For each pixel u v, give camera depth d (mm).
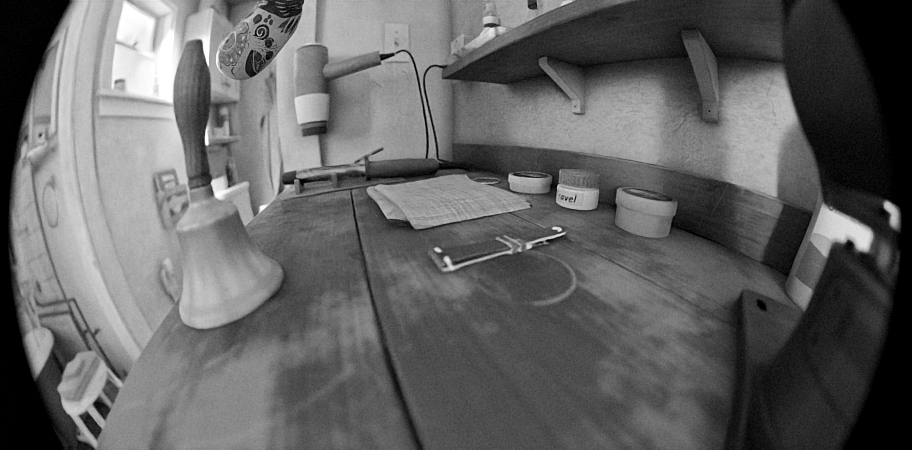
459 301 126
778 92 78
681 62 163
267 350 87
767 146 105
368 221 251
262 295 118
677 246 168
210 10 681
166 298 669
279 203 360
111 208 369
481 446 57
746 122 120
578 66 279
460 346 97
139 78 452
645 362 76
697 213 182
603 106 276
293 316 111
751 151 123
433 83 642
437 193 298
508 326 107
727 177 153
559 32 182
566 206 275
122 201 434
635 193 202
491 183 408
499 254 170
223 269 103
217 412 52
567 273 145
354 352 93
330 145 588
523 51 248
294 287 136
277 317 109
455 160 697
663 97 198
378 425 63
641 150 243
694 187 180
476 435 61
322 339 98
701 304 98
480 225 229
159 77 590
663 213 175
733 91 122
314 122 479
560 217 245
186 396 51
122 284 387
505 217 249
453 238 203
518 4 350
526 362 87
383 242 199
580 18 146
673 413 52
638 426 52
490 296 129
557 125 361
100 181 300
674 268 137
